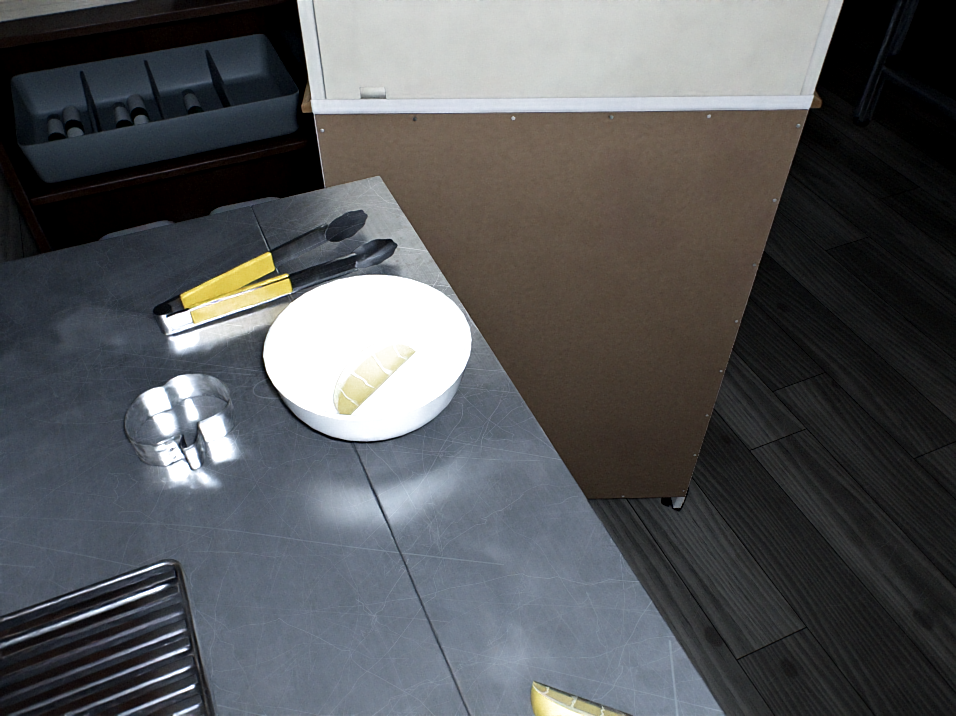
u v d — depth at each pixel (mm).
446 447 612
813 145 2595
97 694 462
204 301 690
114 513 571
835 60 2995
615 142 1008
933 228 2298
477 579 537
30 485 587
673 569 1554
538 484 590
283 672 494
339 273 740
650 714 478
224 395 636
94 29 1431
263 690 486
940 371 1917
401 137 995
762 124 997
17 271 749
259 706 480
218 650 503
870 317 2044
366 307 668
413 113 976
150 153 1643
